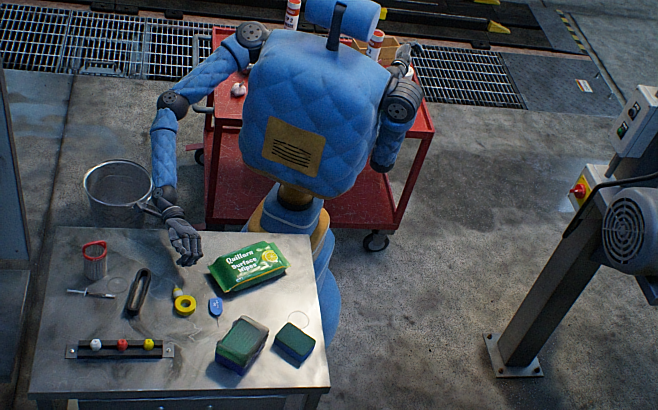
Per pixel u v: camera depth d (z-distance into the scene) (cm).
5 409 252.1
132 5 435.2
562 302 275.8
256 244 204.1
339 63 209.3
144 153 353.7
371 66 212.8
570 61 499.1
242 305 194.7
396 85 215.6
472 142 412.6
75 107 366.8
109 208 295.0
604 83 487.7
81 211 320.5
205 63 216.2
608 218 204.5
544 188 396.6
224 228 309.9
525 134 428.4
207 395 177.6
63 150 344.2
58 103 366.3
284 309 196.6
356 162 218.8
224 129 344.3
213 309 190.8
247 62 221.0
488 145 413.7
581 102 465.3
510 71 474.4
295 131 213.2
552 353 317.7
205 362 180.5
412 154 394.3
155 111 376.8
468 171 393.8
